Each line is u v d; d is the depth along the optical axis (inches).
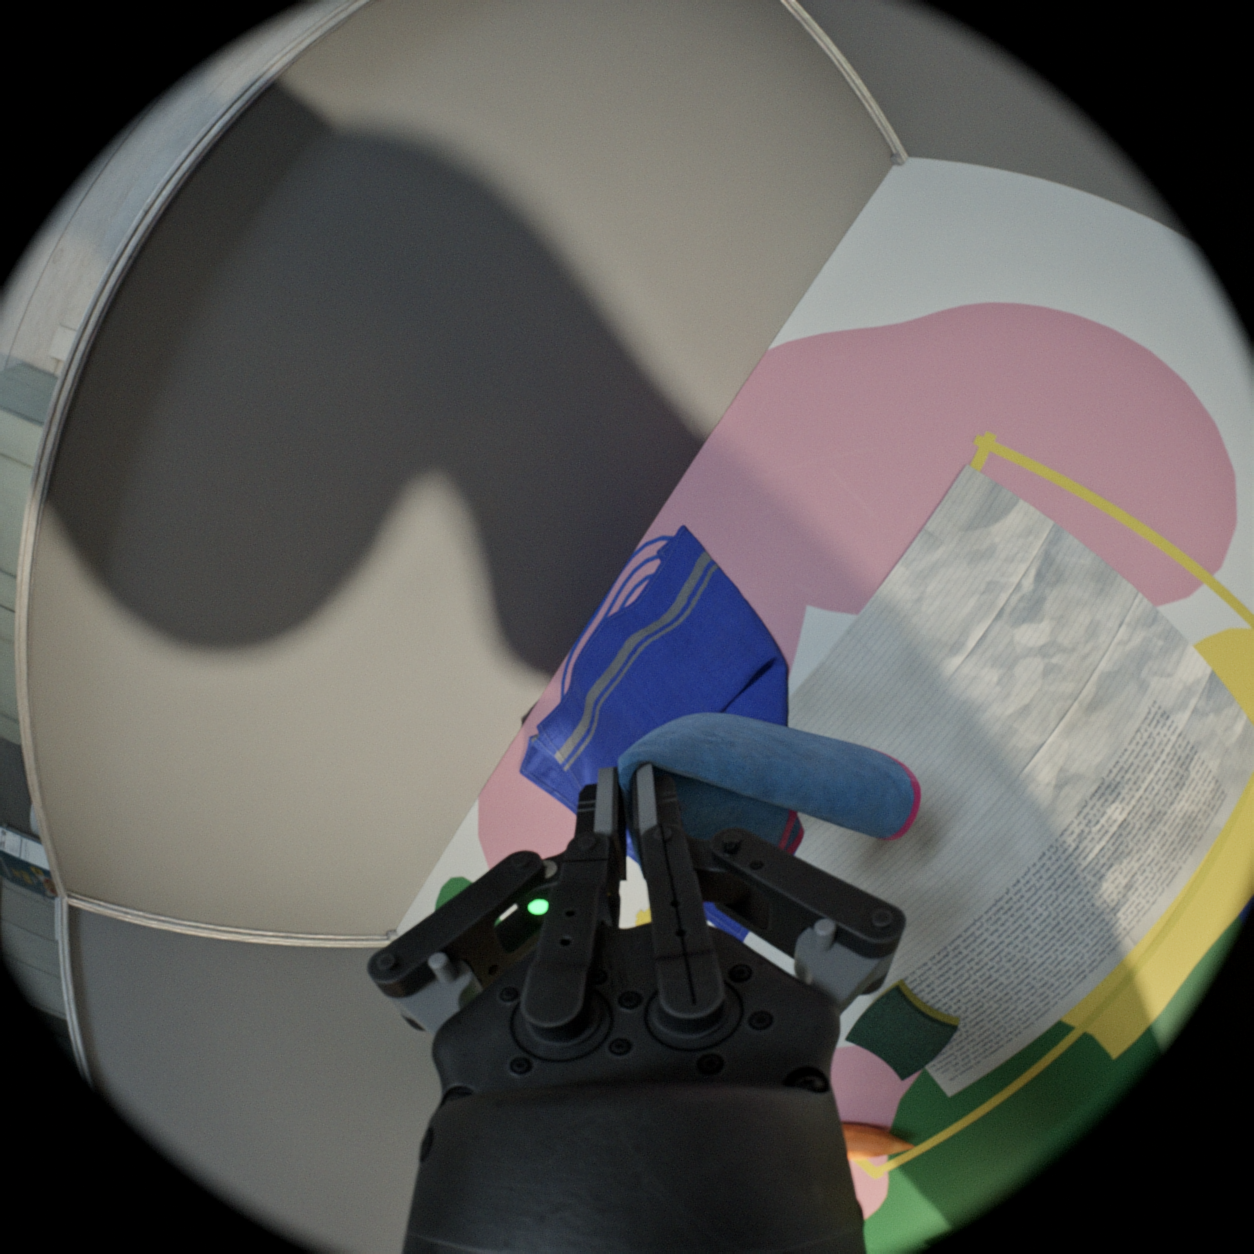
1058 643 12.73
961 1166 6.70
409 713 24.64
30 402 14.11
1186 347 8.10
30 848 17.45
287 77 6.50
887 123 17.64
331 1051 21.44
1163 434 9.85
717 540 23.75
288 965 25.52
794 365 23.16
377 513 18.93
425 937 4.22
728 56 12.87
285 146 8.81
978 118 11.92
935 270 18.24
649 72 12.64
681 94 13.93
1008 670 13.87
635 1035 3.09
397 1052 24.51
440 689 24.98
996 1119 7.26
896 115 16.48
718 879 5.02
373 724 23.75
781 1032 2.87
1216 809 6.31
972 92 10.03
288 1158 11.47
